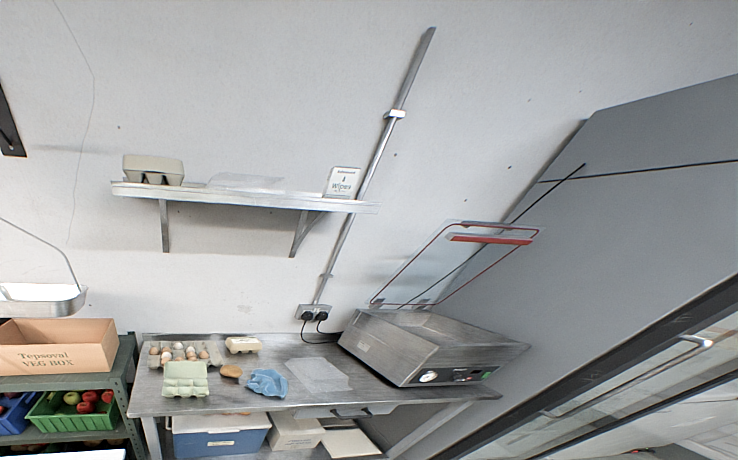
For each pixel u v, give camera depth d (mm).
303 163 765
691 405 1109
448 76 664
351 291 1128
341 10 568
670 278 632
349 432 1504
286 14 563
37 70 580
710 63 705
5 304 620
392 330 922
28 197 749
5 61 566
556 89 708
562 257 805
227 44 584
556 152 821
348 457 1347
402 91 663
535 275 867
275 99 659
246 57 601
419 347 823
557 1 594
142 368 957
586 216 755
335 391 887
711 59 699
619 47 661
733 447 1460
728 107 558
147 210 809
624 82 714
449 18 594
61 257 883
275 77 630
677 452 1626
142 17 544
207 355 1000
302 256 982
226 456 1311
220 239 900
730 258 563
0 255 856
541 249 850
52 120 640
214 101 649
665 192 634
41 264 892
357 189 834
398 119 708
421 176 827
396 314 1081
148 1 531
